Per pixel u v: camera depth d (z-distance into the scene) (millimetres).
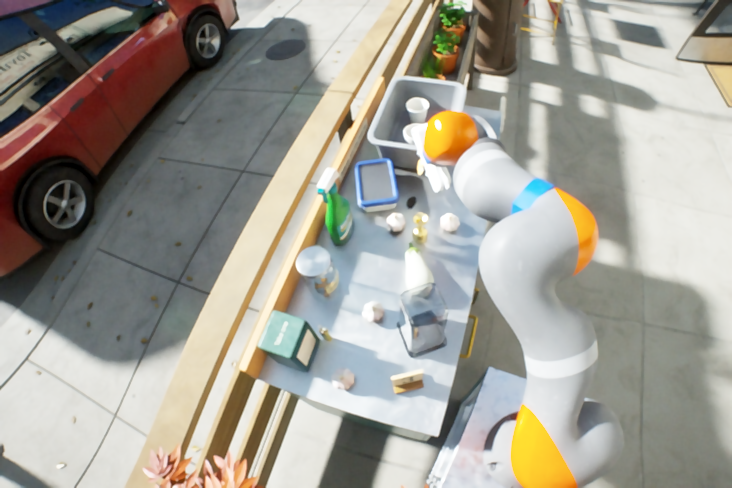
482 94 2869
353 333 1029
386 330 1025
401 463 1531
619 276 1913
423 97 1459
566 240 548
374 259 1151
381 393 931
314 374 973
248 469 1206
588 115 2667
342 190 1312
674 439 1403
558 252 547
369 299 1081
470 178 716
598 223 2121
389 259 1147
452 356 967
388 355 986
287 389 954
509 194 669
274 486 1498
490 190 686
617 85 2883
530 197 639
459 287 1075
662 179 2262
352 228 1212
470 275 1092
